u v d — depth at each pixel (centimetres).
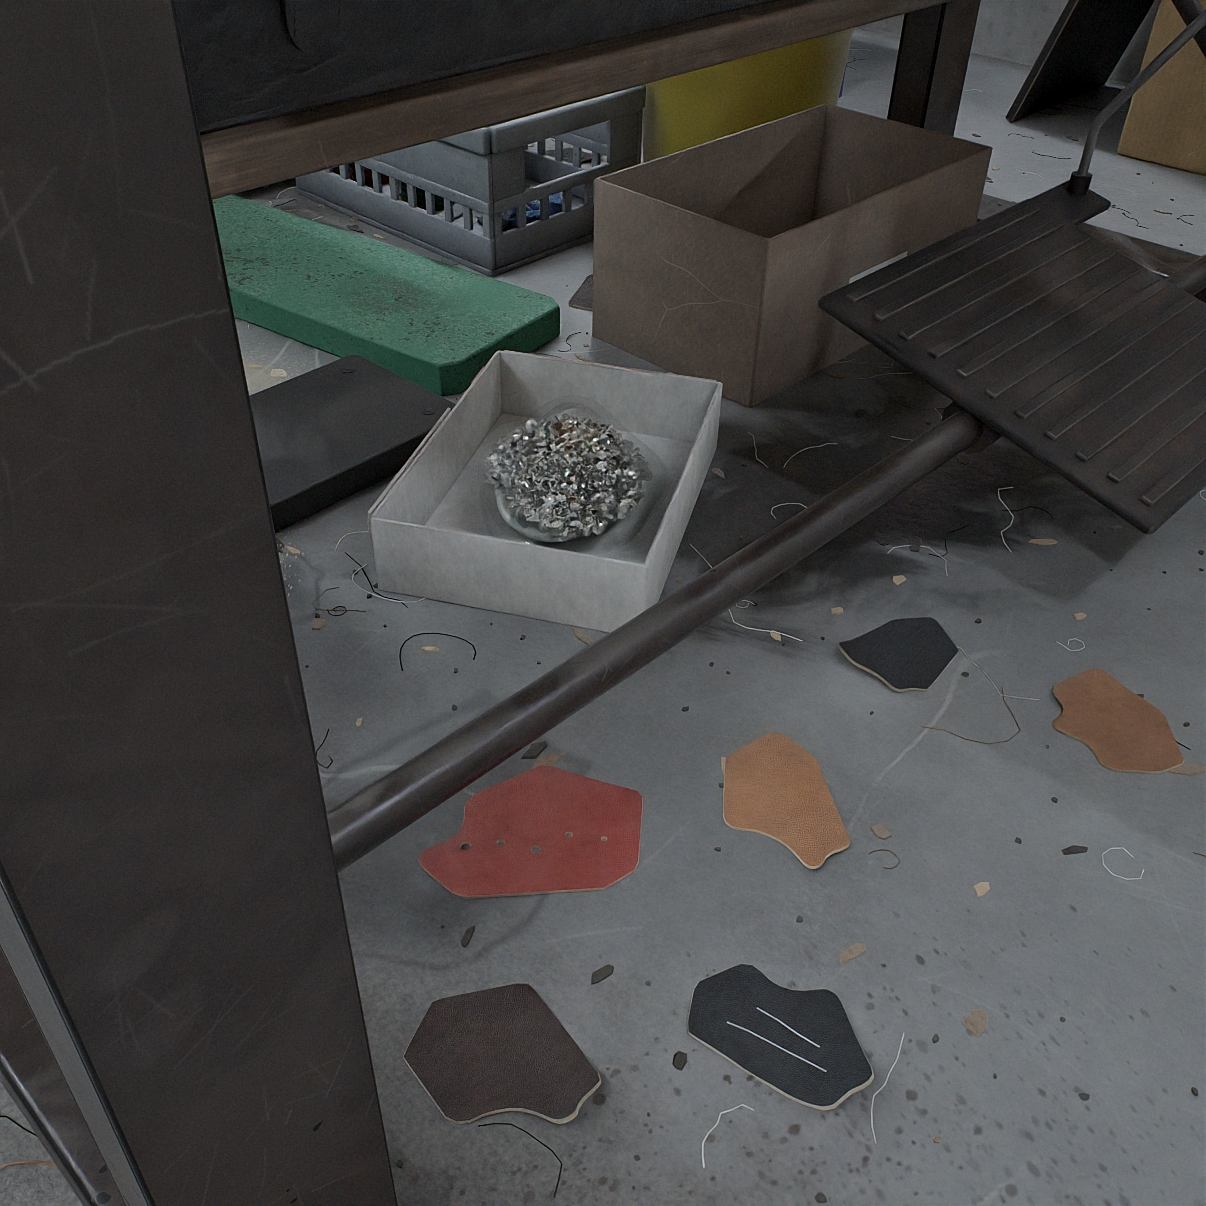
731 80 106.7
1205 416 75.1
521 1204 42.9
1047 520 78.4
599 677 53.2
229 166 42.6
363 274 100.7
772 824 57.0
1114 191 128.8
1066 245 86.0
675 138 112.6
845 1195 43.4
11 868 19.7
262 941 25.3
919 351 73.7
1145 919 53.3
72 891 20.8
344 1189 32.9
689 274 88.0
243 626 20.9
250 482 19.6
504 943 51.6
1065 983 50.6
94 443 17.3
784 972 50.8
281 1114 28.9
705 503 79.2
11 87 14.4
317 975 27.3
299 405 84.0
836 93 112.7
